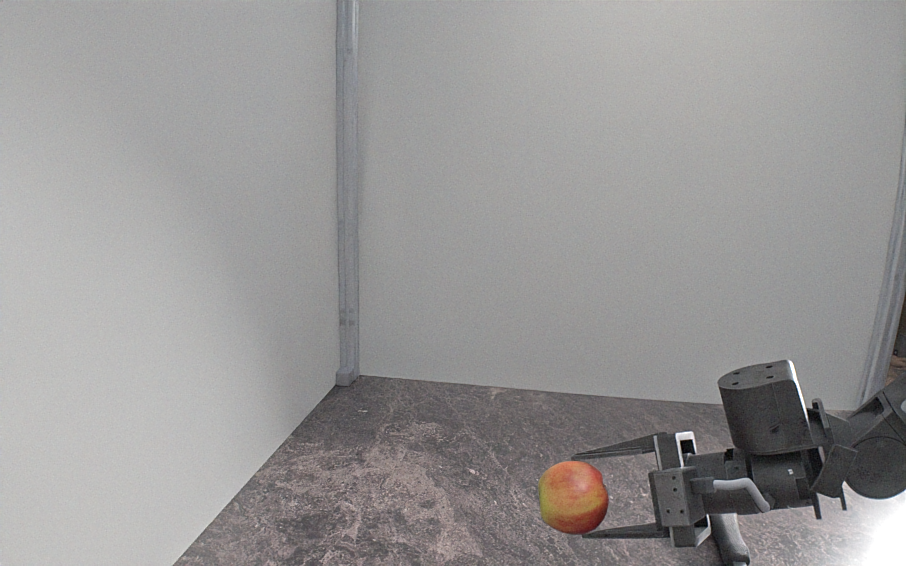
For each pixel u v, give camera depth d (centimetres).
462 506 60.6
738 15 76.5
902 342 318.2
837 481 36.4
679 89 80.5
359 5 85.1
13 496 30.3
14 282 30.5
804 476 38.1
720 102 79.9
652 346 90.2
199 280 51.7
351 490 63.0
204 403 53.6
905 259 77.5
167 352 47.1
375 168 90.8
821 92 76.8
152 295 44.6
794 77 77.1
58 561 33.9
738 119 80.0
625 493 63.7
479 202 89.3
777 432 38.5
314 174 79.4
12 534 29.9
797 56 76.3
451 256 92.2
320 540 53.7
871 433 35.4
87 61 34.8
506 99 85.0
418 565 50.7
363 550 52.6
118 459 40.8
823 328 84.8
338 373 94.0
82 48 34.1
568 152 85.3
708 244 85.0
